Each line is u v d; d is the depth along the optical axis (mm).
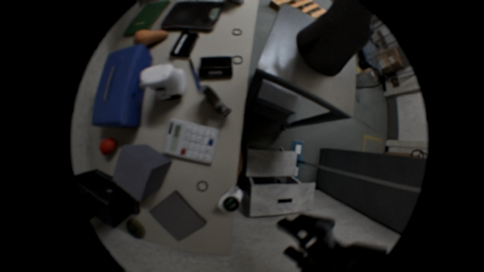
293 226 141
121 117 215
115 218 193
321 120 578
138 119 279
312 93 380
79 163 197
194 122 321
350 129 1279
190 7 285
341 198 834
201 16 294
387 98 1431
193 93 318
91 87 219
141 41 239
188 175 320
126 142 287
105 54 230
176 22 281
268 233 507
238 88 337
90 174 218
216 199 333
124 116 221
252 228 537
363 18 141
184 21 286
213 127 329
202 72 301
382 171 533
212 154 318
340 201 853
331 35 250
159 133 306
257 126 1101
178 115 313
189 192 321
